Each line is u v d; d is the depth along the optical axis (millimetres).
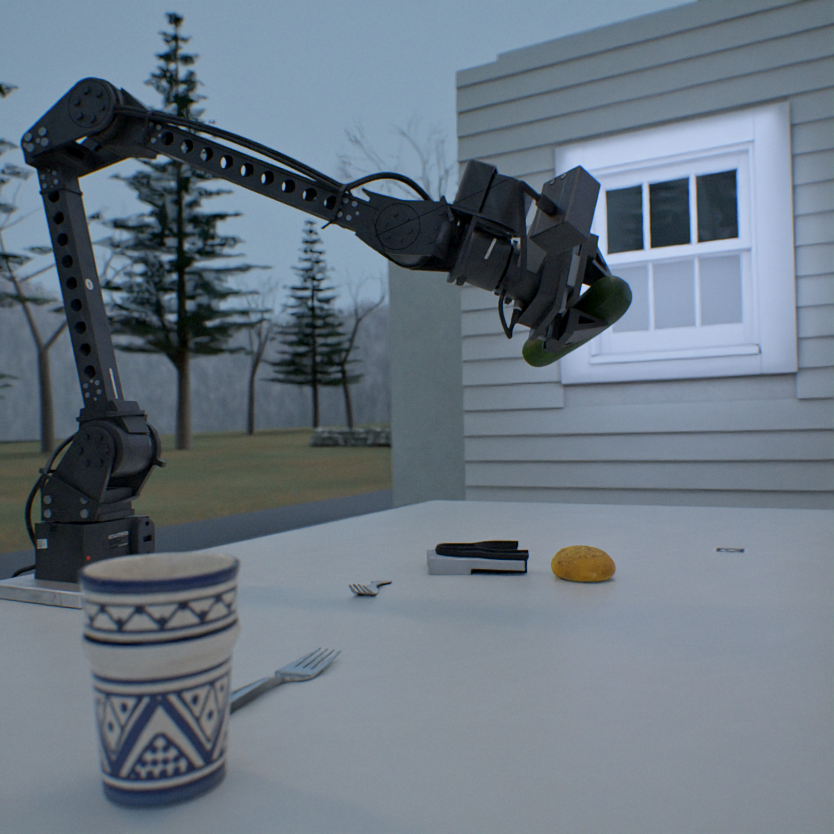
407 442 4932
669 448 2649
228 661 392
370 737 445
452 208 775
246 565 1037
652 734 439
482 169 767
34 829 350
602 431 2754
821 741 424
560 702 494
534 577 905
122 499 891
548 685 527
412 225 779
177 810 364
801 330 2457
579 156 2780
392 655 606
